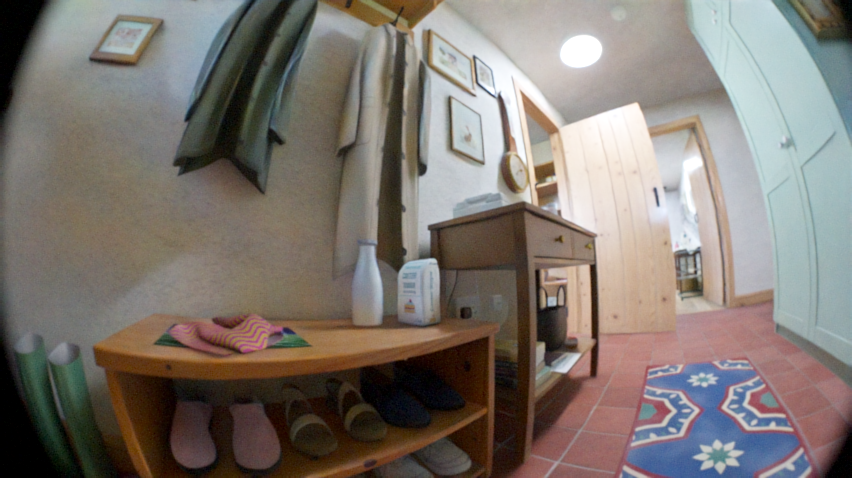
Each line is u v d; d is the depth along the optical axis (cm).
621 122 195.0
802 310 33.6
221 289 47.1
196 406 25.4
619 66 179.8
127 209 30.4
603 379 103.6
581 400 88.0
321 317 64.6
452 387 63.5
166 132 38.5
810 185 28.8
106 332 21.1
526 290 64.8
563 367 81.6
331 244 70.5
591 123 217.5
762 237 125.1
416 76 89.1
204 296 43.6
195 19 39.5
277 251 59.2
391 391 52.3
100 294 21.8
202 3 39.8
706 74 147.2
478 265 78.5
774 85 37.4
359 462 31.8
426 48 114.9
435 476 47.5
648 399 70.0
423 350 43.2
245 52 45.9
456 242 86.1
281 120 51.7
